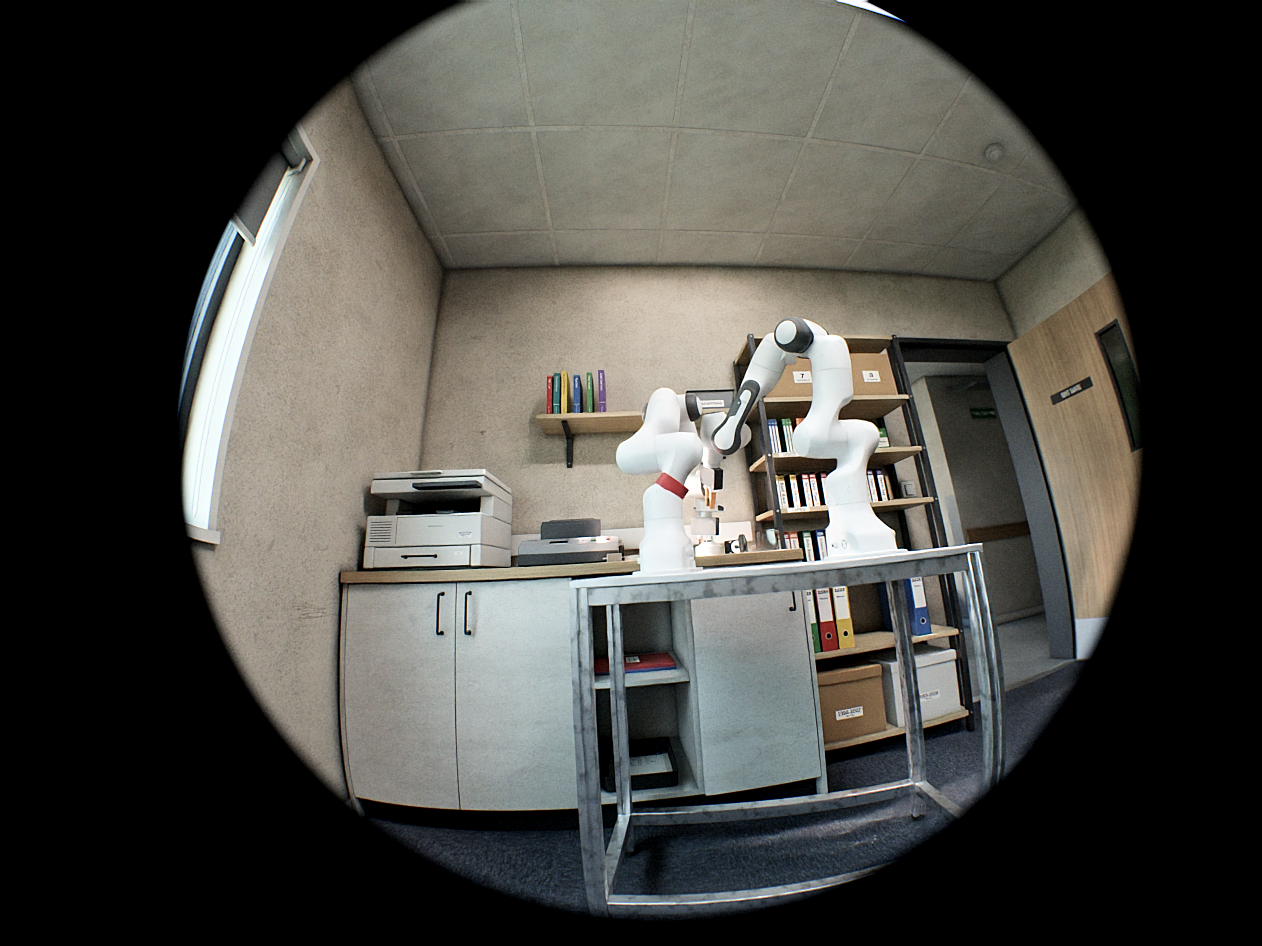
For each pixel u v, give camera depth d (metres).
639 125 1.646
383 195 1.643
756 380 1.323
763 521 2.086
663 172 1.883
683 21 1.253
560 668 1.316
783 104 1.575
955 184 1.953
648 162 1.825
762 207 2.118
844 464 1.152
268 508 1.025
